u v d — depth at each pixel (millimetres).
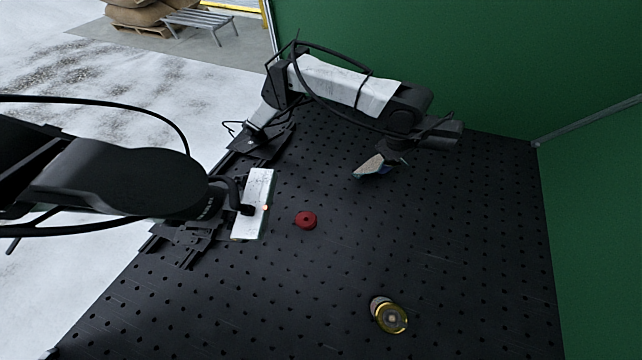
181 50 2728
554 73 520
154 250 549
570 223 534
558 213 572
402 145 382
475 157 721
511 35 473
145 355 437
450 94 675
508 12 437
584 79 512
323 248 555
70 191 93
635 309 375
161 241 559
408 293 497
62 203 109
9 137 111
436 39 530
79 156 91
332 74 296
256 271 525
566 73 512
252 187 181
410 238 569
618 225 446
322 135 782
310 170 694
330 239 568
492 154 728
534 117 659
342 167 701
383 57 624
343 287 505
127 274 523
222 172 686
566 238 527
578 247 495
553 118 642
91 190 91
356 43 608
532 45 479
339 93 313
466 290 500
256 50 2719
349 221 596
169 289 504
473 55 539
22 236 104
